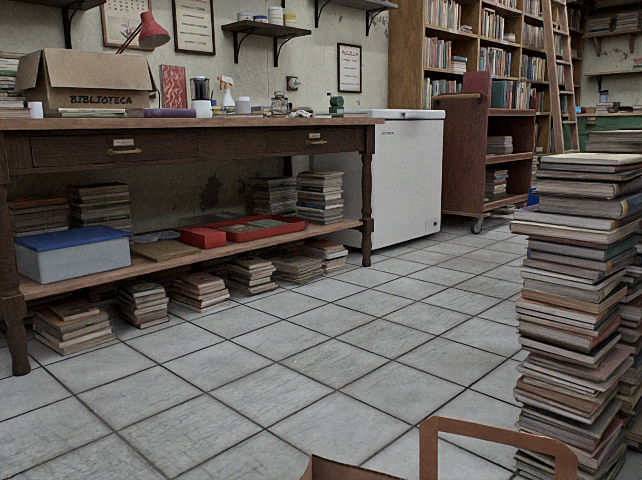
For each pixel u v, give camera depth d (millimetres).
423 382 1634
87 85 1915
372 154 3064
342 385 1622
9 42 2199
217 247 2329
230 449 1310
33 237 1947
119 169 2608
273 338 1988
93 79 1932
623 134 1186
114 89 2021
